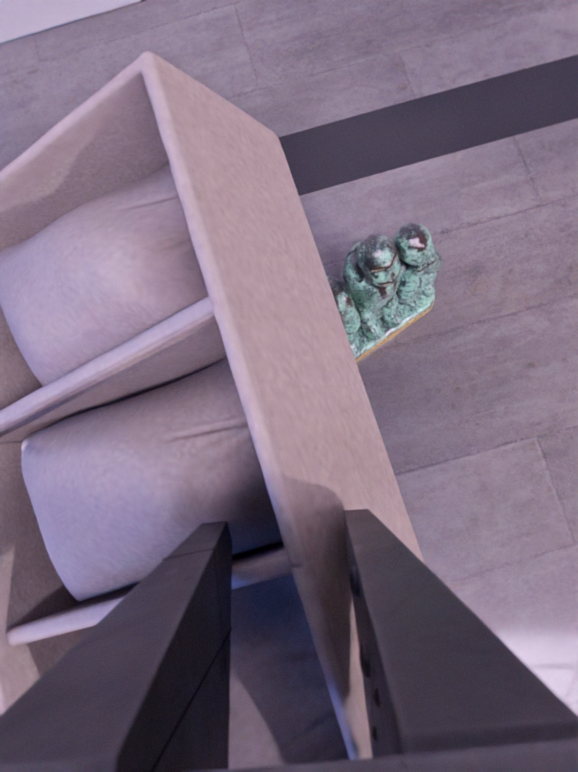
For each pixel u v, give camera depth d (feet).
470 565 0.957
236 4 1.234
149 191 0.641
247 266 0.562
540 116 1.123
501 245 1.073
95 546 0.589
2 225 0.732
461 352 1.035
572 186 1.087
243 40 1.212
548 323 1.035
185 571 0.402
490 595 0.945
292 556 0.473
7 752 0.220
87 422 0.626
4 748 0.223
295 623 0.565
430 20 1.189
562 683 0.909
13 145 1.199
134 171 0.711
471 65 1.159
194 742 0.328
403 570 0.367
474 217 1.088
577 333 1.027
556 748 0.190
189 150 0.552
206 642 0.387
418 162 1.121
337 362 0.649
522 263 1.062
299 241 0.682
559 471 0.979
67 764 0.211
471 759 0.190
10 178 0.652
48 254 0.615
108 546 0.583
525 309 1.043
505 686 0.234
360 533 0.449
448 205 1.097
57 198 0.715
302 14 1.216
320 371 0.607
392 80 1.165
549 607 0.935
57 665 0.286
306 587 0.467
